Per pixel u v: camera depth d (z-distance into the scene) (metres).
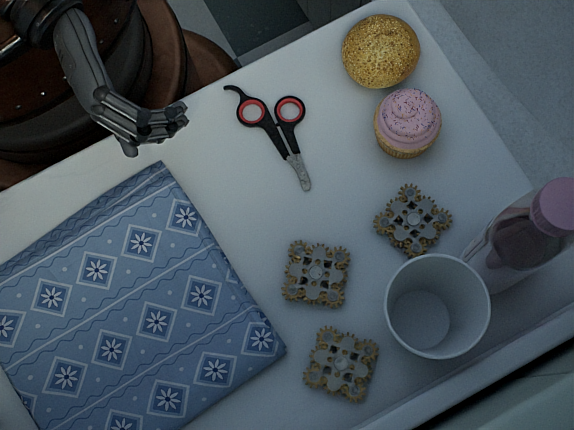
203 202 0.697
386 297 0.559
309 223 0.688
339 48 0.730
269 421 0.647
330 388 0.636
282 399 0.651
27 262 0.677
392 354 0.657
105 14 0.760
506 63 1.414
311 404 0.649
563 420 0.352
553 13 1.436
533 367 0.619
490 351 0.620
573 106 1.388
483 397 0.608
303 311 0.669
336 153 0.704
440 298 0.659
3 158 1.044
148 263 0.674
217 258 0.671
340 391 0.651
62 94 0.806
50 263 0.676
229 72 1.317
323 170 0.700
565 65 1.409
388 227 0.673
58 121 0.967
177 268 0.671
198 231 0.679
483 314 0.563
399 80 0.704
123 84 0.982
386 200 0.691
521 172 0.693
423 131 0.655
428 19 0.997
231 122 0.715
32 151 0.984
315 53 0.730
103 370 0.654
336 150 0.704
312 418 0.646
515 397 0.505
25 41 0.645
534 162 0.944
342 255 0.663
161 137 0.652
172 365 0.641
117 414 0.630
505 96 0.967
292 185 0.698
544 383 0.494
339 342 0.649
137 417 0.627
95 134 1.006
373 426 0.570
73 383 0.652
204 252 0.673
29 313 0.665
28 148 0.976
